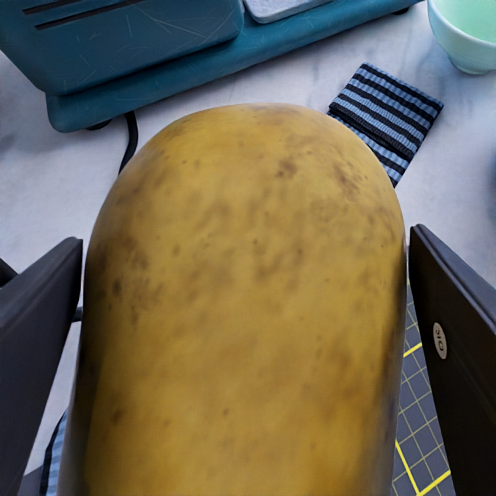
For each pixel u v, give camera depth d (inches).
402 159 13.86
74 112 13.51
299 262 2.93
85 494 2.43
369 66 15.87
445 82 15.95
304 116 3.80
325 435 2.61
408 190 13.37
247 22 15.78
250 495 2.36
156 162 3.17
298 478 2.46
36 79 12.46
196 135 3.32
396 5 16.95
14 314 2.52
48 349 2.91
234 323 2.70
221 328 2.67
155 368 2.52
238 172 3.12
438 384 3.12
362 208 3.29
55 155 14.22
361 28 17.70
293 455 2.50
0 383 2.44
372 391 2.91
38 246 12.50
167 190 2.97
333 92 15.67
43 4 10.85
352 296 3.00
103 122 14.67
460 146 14.31
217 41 14.48
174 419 2.44
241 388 2.59
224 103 15.39
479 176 13.67
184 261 2.75
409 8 18.43
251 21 15.81
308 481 2.48
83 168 13.92
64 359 10.90
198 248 2.80
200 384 2.54
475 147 14.29
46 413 10.30
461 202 13.15
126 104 14.03
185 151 3.19
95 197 13.33
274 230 2.97
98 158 14.12
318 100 15.45
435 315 3.16
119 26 12.24
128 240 2.88
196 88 15.82
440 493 9.39
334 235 3.08
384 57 16.72
